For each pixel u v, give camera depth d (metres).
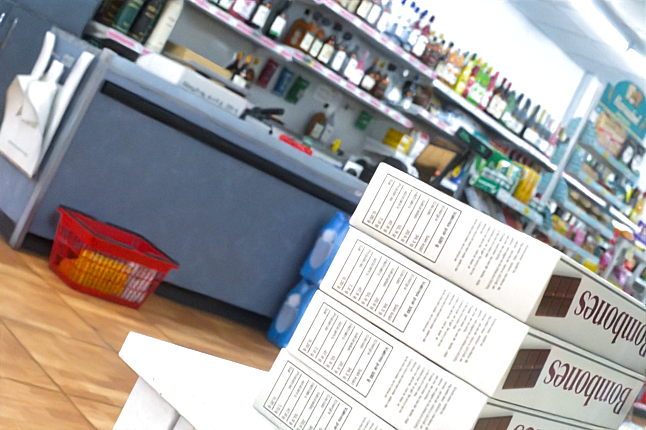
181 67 4.073
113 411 2.595
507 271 0.523
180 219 4.205
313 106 6.814
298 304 4.597
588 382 0.582
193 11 5.960
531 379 0.528
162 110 3.935
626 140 5.936
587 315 0.556
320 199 4.656
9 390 2.328
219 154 4.210
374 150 7.149
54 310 3.231
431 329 0.537
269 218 4.509
